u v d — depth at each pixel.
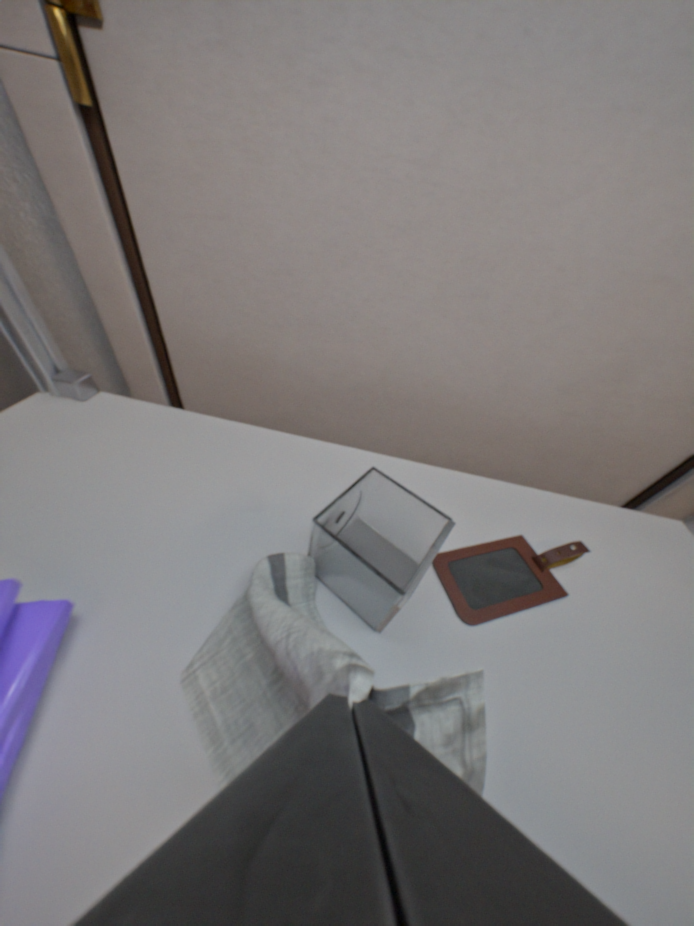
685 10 0.211
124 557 0.234
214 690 0.182
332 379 0.459
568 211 0.289
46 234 0.383
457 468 0.538
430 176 0.289
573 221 0.294
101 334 0.471
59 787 0.148
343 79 0.258
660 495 0.490
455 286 0.348
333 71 0.256
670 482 0.479
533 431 0.460
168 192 0.334
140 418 0.352
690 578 0.312
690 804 0.182
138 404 0.370
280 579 0.218
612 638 0.251
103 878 0.132
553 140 0.261
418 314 0.375
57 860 0.134
